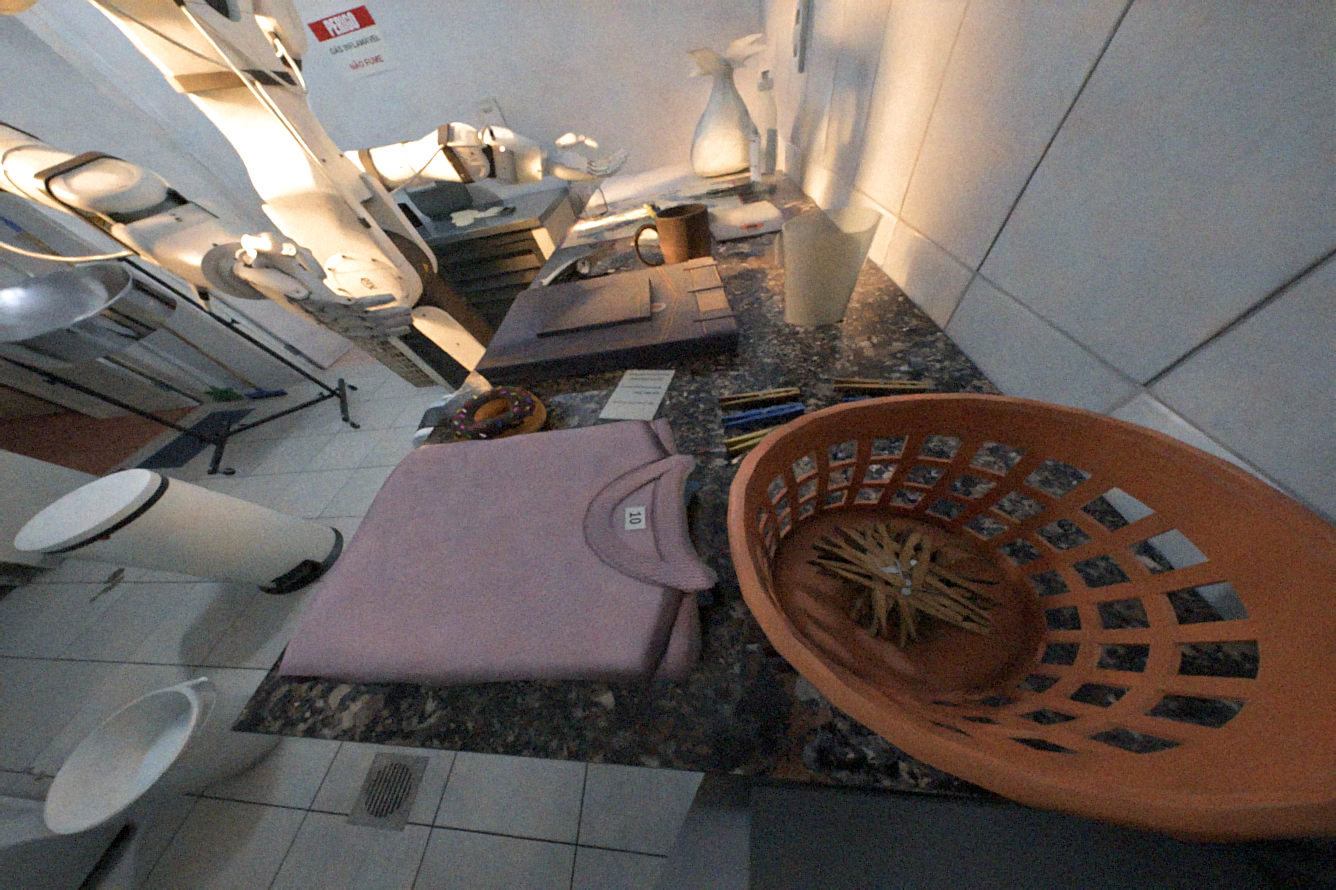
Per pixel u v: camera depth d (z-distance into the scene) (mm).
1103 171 221
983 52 297
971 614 176
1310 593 106
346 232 636
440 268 1350
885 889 198
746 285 547
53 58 1650
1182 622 189
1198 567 132
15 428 2957
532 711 214
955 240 357
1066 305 254
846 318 439
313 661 200
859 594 212
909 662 196
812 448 190
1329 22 138
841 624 214
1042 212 263
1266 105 156
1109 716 123
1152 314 206
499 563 232
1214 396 184
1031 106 261
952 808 213
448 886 748
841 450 304
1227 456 182
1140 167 202
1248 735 96
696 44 1115
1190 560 202
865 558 202
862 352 389
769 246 635
